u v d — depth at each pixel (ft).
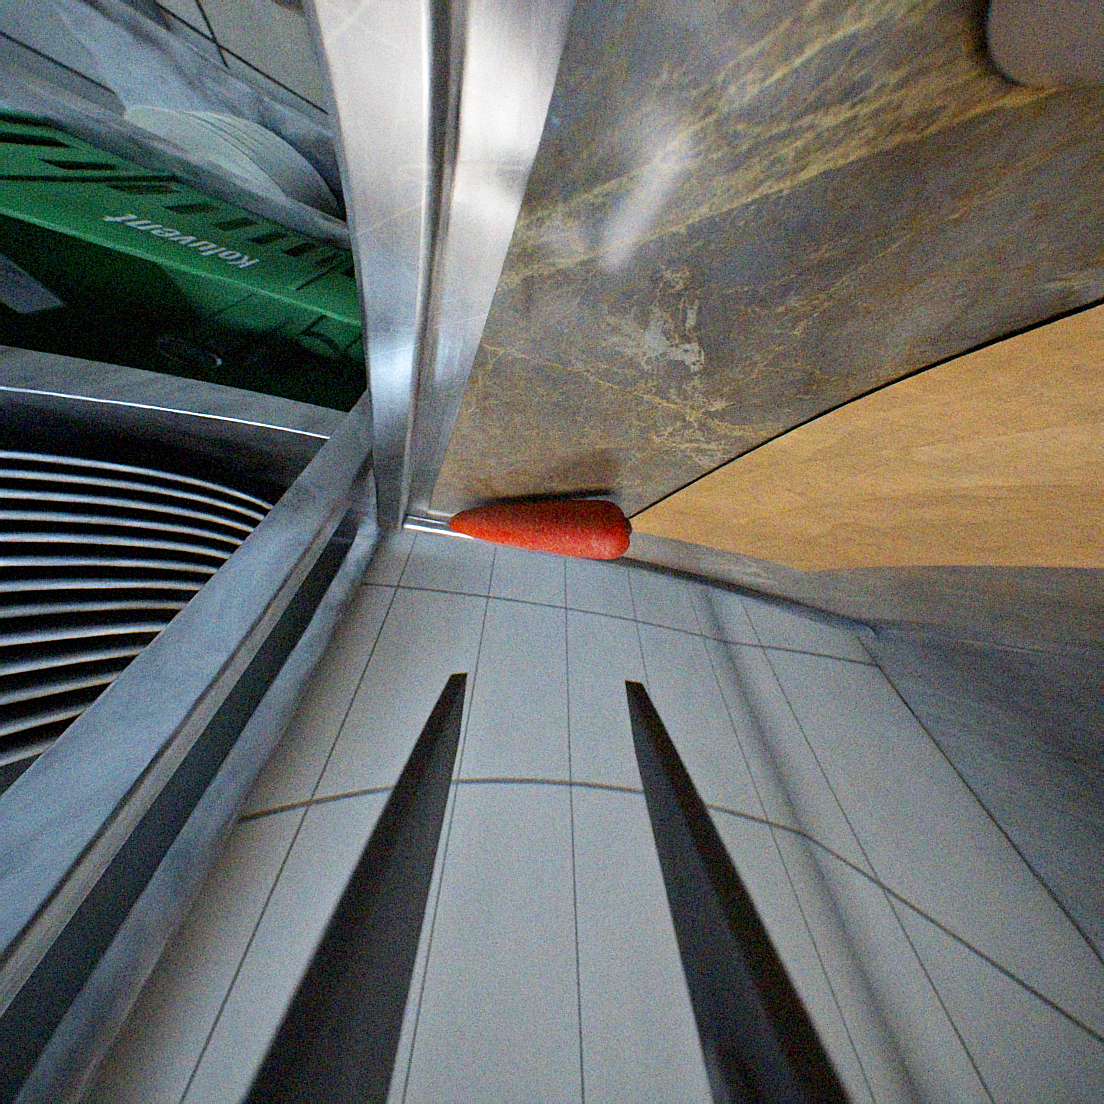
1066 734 1.139
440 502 0.843
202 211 1.422
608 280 0.302
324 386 1.890
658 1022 1.198
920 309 0.312
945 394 0.383
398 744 1.221
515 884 1.182
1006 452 0.455
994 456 0.464
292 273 1.212
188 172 1.335
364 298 0.305
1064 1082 1.206
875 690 1.436
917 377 0.365
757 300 0.309
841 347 0.347
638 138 0.222
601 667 1.584
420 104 0.195
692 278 0.295
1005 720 1.198
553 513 0.689
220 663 0.489
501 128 0.227
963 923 1.297
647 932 1.256
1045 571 0.722
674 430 0.493
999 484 0.512
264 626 0.544
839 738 1.505
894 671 1.356
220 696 0.514
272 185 1.971
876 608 1.174
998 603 0.909
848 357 0.357
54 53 2.520
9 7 2.425
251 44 2.274
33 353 0.691
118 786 0.435
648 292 0.309
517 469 0.649
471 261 0.304
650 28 0.191
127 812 0.443
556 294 0.319
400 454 0.564
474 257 0.301
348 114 0.203
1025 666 1.182
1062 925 1.189
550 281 0.308
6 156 1.130
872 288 0.297
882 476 0.532
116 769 0.439
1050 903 1.198
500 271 0.310
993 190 0.248
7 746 0.660
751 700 1.779
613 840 1.311
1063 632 0.975
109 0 1.967
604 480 0.657
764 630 1.773
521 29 0.197
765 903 1.418
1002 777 1.200
